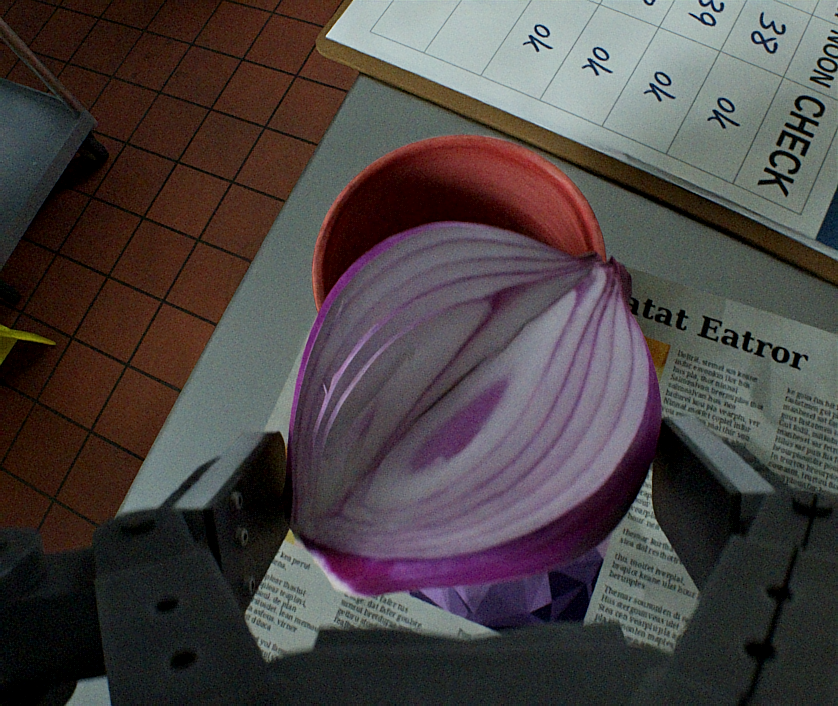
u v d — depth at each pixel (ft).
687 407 0.812
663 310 0.853
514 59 0.972
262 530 0.369
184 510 0.301
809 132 0.890
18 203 3.991
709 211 0.880
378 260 0.361
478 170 0.687
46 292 4.342
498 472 0.346
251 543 0.349
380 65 1.005
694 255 0.874
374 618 0.775
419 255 0.371
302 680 0.182
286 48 4.754
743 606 0.173
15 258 4.452
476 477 0.350
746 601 0.175
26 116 4.200
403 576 0.352
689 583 0.751
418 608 0.773
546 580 0.769
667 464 0.379
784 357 0.818
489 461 0.354
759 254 0.865
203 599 0.192
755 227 0.866
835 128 0.888
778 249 0.854
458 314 0.386
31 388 4.140
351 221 0.670
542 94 0.949
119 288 4.292
